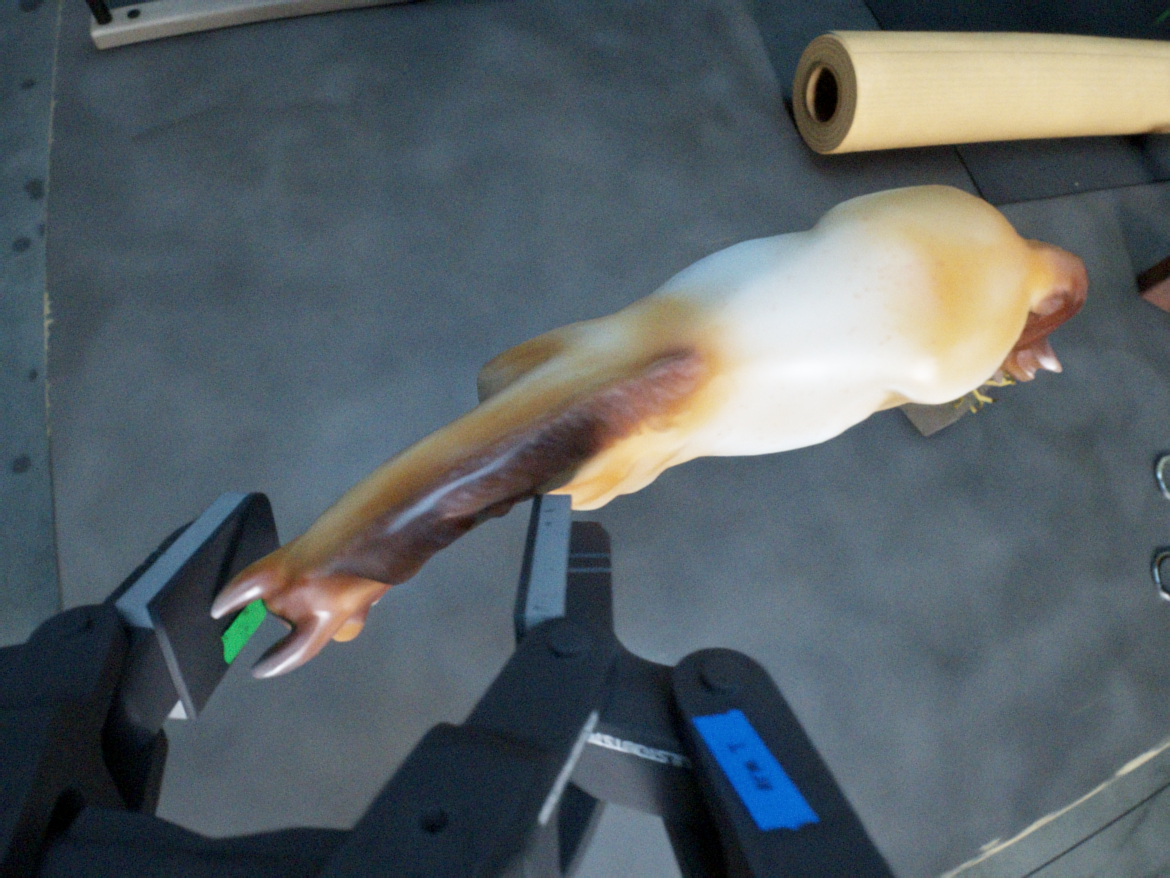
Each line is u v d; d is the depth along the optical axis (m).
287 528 0.303
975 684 0.329
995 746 0.320
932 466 0.366
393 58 0.401
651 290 0.374
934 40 0.382
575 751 0.070
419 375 0.337
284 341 0.331
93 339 0.316
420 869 0.051
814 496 0.349
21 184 1.262
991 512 0.363
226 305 0.333
